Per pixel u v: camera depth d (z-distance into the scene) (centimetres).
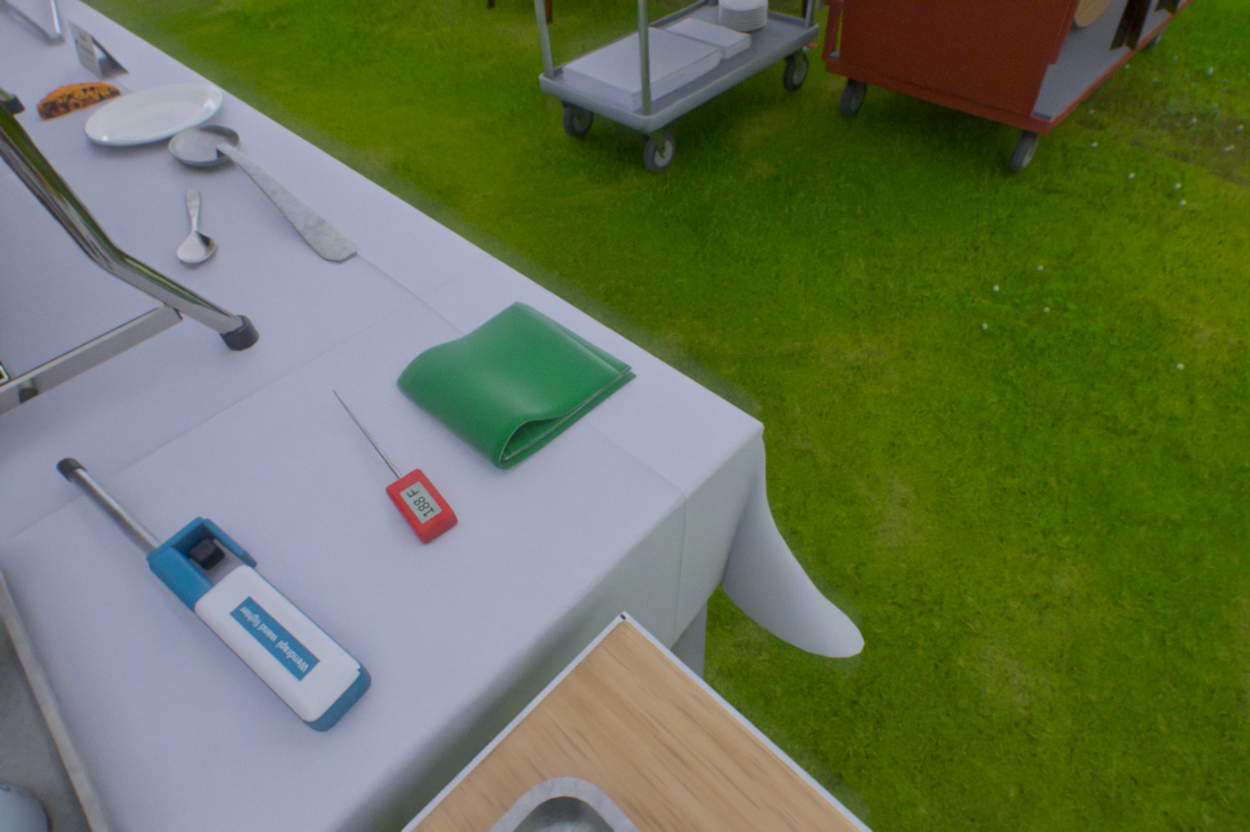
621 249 185.8
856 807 95.8
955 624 112.2
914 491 129.6
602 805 28.5
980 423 139.4
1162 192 186.1
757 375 151.8
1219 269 166.4
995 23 169.4
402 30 298.6
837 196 196.7
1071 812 94.0
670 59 204.0
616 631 35.8
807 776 31.1
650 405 45.8
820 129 223.0
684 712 32.9
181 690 34.8
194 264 59.7
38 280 59.5
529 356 48.0
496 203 204.7
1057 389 144.2
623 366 47.3
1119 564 117.5
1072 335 152.8
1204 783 95.3
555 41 284.5
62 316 55.9
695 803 30.3
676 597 51.4
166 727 33.7
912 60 190.5
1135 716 101.5
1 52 97.2
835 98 236.7
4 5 108.9
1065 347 152.1
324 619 37.0
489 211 202.0
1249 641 106.7
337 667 32.8
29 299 57.7
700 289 172.7
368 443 45.0
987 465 132.5
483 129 232.5
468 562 38.8
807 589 58.0
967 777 97.5
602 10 304.9
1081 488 127.9
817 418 141.7
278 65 284.6
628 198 202.4
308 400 48.0
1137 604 112.7
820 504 128.9
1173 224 176.1
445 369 46.1
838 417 142.6
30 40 99.8
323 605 37.5
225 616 34.9
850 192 195.4
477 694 34.3
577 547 39.0
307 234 60.6
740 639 112.6
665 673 34.2
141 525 40.1
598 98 201.6
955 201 191.7
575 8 308.5
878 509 127.4
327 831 30.5
